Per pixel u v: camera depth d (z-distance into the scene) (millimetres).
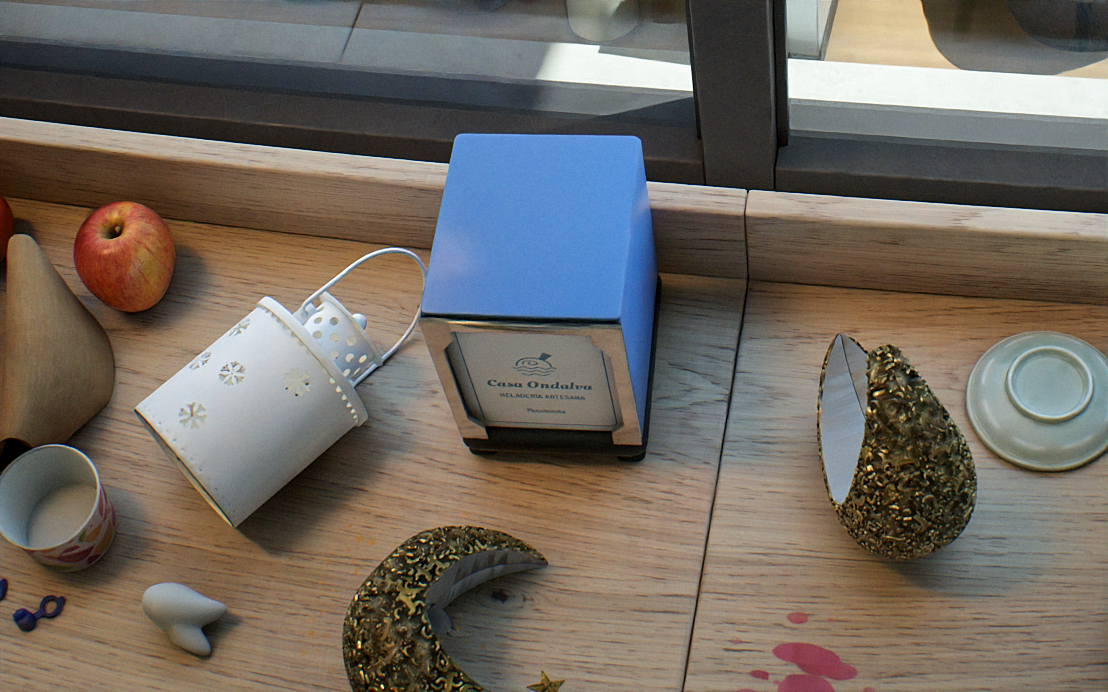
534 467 875
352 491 867
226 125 1150
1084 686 758
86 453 887
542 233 811
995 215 901
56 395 866
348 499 863
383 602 741
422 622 734
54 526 844
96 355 913
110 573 828
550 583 822
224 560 835
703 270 960
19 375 855
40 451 842
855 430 846
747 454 875
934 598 803
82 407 884
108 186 1000
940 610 798
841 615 800
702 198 922
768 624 798
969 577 810
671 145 1108
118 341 946
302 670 786
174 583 800
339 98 1154
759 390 905
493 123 1131
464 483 869
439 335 785
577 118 1129
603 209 820
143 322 956
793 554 828
